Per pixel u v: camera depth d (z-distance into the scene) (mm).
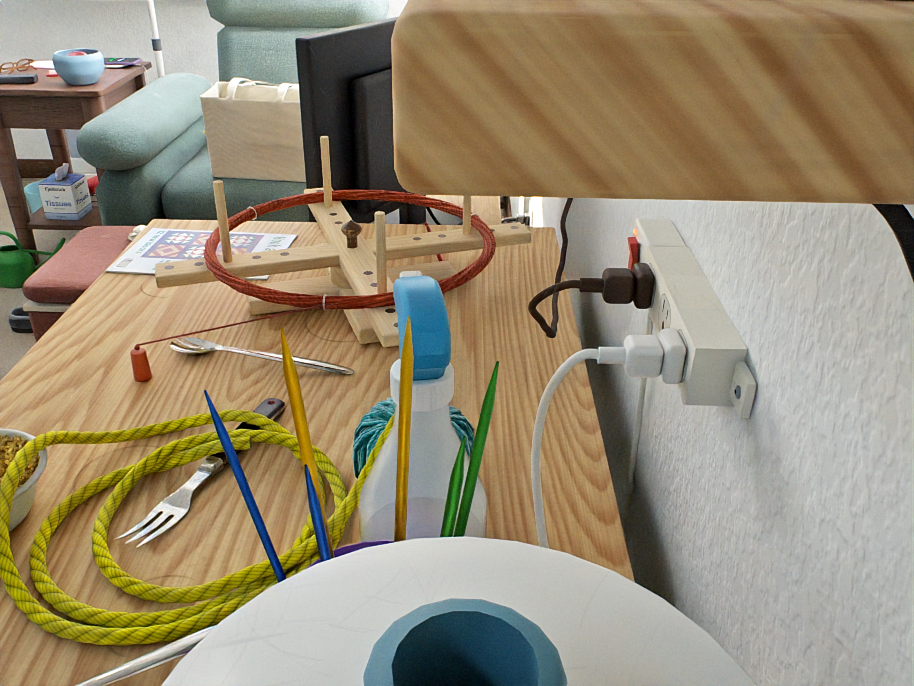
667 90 86
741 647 472
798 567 395
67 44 3361
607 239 957
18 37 3352
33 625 531
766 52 84
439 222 1481
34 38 3352
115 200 2153
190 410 747
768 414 439
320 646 211
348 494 593
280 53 2622
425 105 88
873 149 89
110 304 928
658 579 674
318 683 200
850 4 94
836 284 361
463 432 627
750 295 471
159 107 2262
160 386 781
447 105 88
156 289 963
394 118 91
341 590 231
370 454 599
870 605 325
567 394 778
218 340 860
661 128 88
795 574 399
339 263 906
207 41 3343
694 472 576
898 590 304
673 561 628
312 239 1101
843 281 355
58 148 2978
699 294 534
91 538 591
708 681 206
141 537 595
